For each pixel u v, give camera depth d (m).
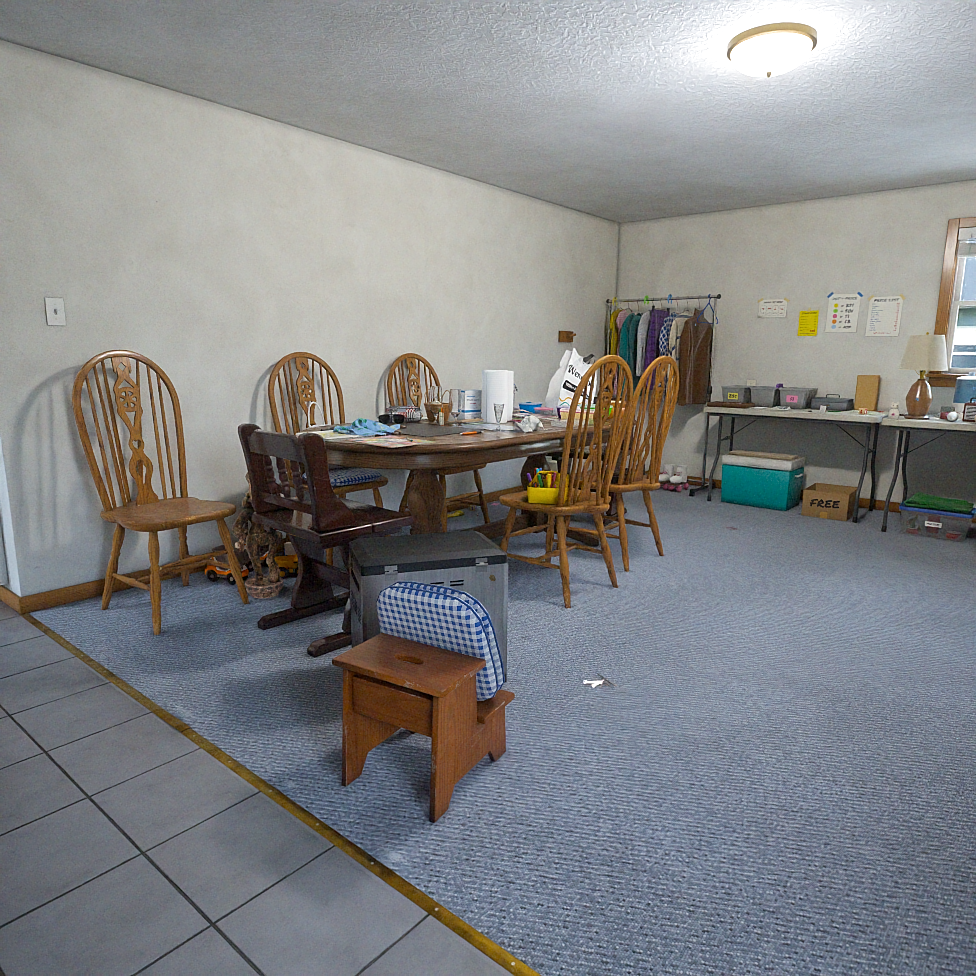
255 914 1.398
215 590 3.291
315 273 3.875
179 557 3.270
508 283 5.165
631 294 6.264
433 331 4.636
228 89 3.146
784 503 5.110
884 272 4.972
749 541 4.274
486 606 2.316
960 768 1.922
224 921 1.380
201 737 2.033
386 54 2.761
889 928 1.379
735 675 2.473
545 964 1.290
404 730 2.088
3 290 2.772
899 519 4.904
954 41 2.583
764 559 3.897
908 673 2.502
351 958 1.299
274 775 1.858
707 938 1.351
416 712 1.690
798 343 5.413
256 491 2.756
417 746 2.004
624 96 3.180
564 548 3.131
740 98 3.187
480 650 1.774
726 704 2.265
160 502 3.099
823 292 5.247
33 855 1.552
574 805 1.748
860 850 1.598
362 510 2.859
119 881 1.480
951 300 4.767
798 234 5.302
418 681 1.649
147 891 1.453
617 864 1.547
